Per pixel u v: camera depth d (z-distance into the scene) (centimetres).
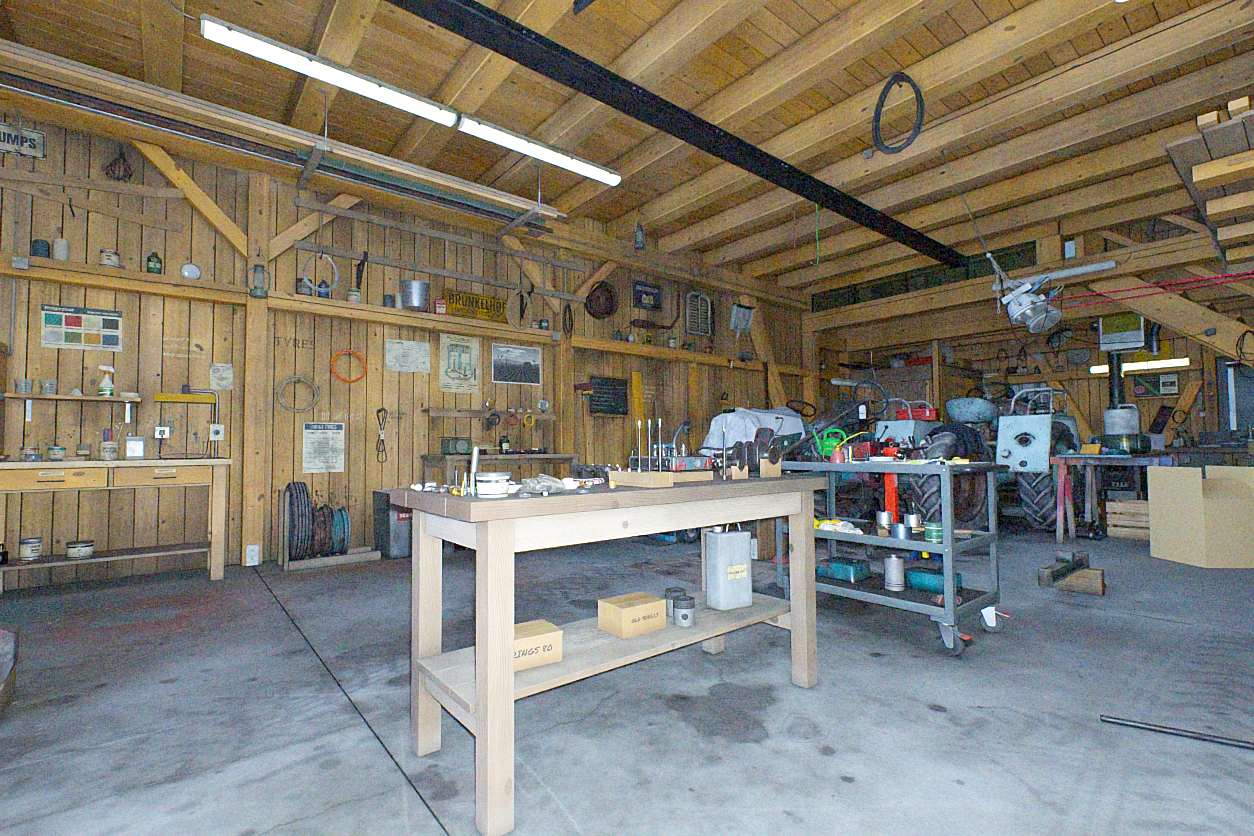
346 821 139.9
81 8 357.3
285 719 193.0
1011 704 200.3
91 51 395.8
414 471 546.7
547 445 641.7
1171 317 624.6
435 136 463.3
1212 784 152.6
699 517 181.9
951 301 781.4
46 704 205.7
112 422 411.5
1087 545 512.2
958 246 729.1
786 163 510.3
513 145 460.7
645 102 412.5
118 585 386.3
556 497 143.7
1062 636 270.6
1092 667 232.9
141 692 215.3
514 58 350.8
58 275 386.6
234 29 339.3
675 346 758.7
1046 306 506.8
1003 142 521.8
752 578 394.1
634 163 525.6
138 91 345.0
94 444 405.0
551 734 181.6
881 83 432.9
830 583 300.4
